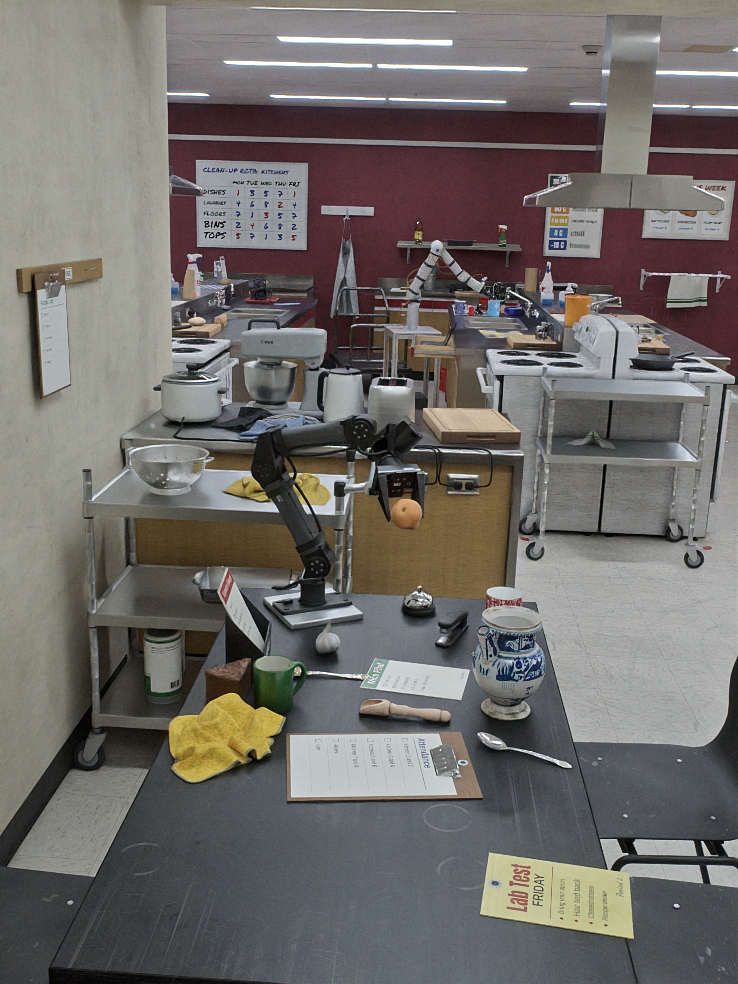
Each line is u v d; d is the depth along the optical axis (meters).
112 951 1.353
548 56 6.939
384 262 11.092
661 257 10.895
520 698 1.985
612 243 10.890
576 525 5.677
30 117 2.663
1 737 2.656
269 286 10.752
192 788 1.738
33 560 2.822
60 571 3.041
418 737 1.922
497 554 3.614
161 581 3.330
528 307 7.620
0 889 1.923
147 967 1.327
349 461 3.307
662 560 5.317
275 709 1.994
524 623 2.033
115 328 3.471
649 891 1.972
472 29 6.018
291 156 10.870
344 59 7.359
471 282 8.160
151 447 3.189
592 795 2.303
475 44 6.542
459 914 1.445
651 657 4.132
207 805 1.690
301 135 10.809
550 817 1.686
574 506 5.648
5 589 2.638
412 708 1.999
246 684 2.068
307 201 10.963
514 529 3.564
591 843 1.619
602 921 1.437
